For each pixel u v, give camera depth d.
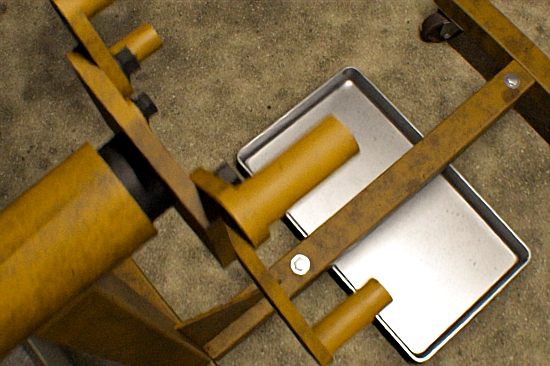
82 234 0.410
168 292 1.314
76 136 1.425
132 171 0.425
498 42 1.282
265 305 1.137
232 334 1.123
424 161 1.207
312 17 1.496
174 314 1.138
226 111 1.431
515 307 1.280
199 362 1.035
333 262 1.178
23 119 1.443
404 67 1.451
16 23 1.523
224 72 1.460
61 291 0.415
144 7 1.520
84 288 0.429
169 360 0.858
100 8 0.412
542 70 1.259
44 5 1.536
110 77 0.423
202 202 0.389
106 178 0.415
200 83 1.453
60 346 1.272
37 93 1.461
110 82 0.415
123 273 1.161
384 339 1.272
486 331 1.268
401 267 1.312
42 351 1.121
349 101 1.426
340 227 1.175
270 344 1.277
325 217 1.349
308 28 1.488
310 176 0.361
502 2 1.498
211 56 1.473
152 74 1.465
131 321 0.596
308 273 1.151
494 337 1.264
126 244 0.428
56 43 1.500
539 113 1.408
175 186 0.392
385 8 1.499
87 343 0.555
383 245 1.327
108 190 0.414
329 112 1.419
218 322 1.041
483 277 1.299
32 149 1.419
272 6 1.509
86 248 0.413
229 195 0.354
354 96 1.429
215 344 1.118
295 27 1.489
